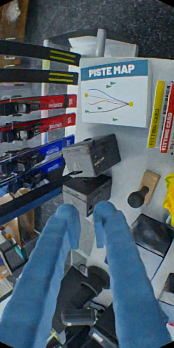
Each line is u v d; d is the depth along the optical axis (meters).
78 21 1.032
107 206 0.200
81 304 0.390
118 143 0.291
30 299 0.091
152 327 0.066
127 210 0.328
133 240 0.148
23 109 0.729
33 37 1.390
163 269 0.313
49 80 0.877
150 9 0.713
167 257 0.297
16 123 0.832
